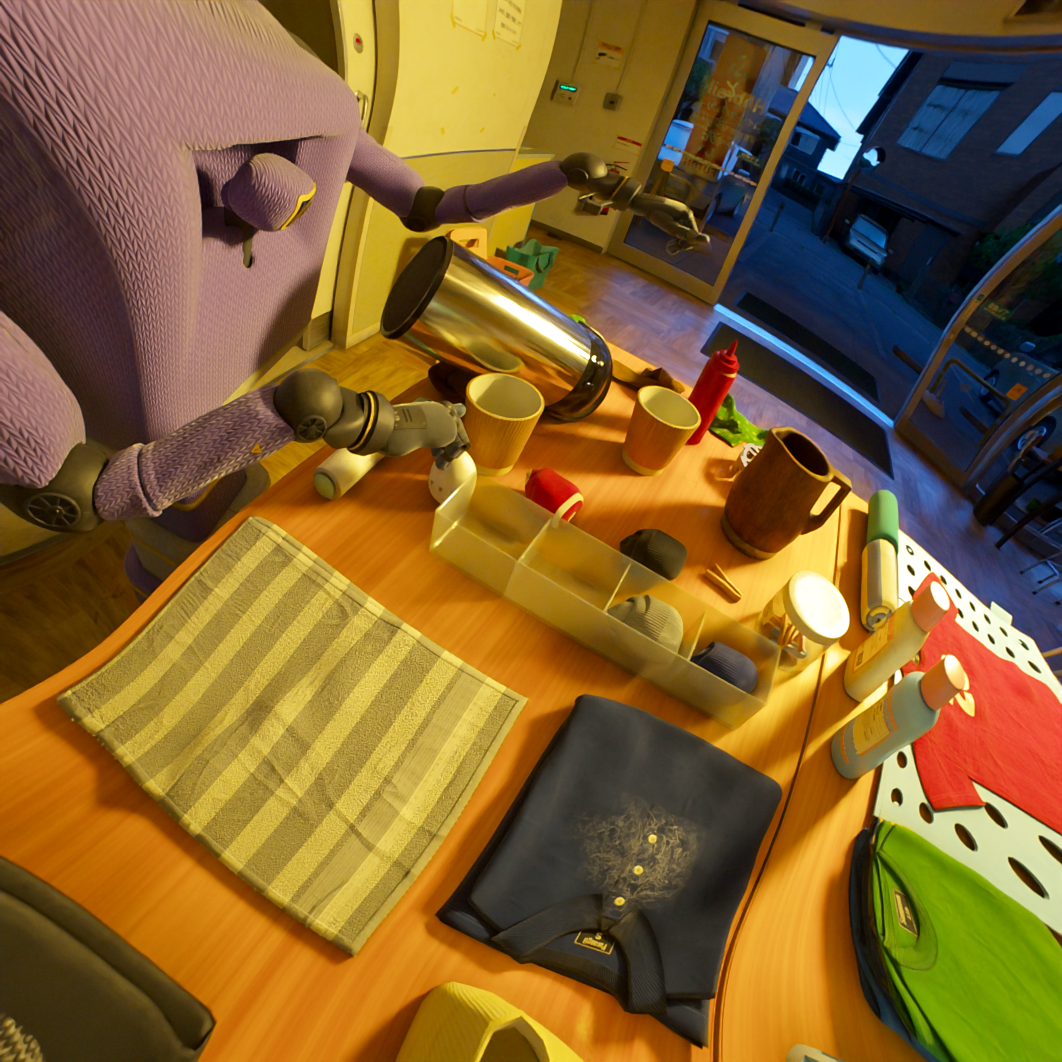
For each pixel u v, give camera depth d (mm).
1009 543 3251
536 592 662
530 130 3445
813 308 5156
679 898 427
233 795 382
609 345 1139
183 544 757
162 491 417
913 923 420
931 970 396
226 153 454
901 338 6731
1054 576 2878
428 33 1326
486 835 453
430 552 656
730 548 815
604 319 3060
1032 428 5370
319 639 529
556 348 753
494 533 704
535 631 625
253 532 584
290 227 567
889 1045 390
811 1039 372
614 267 3783
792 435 763
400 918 365
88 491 370
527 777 506
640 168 3428
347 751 461
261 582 548
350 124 495
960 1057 362
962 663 781
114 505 389
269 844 364
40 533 1186
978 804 572
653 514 815
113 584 1174
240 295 512
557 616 647
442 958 347
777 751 595
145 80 288
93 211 294
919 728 479
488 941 362
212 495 768
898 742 505
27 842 324
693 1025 342
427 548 659
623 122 3119
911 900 431
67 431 351
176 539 757
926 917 423
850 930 436
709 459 957
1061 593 2954
